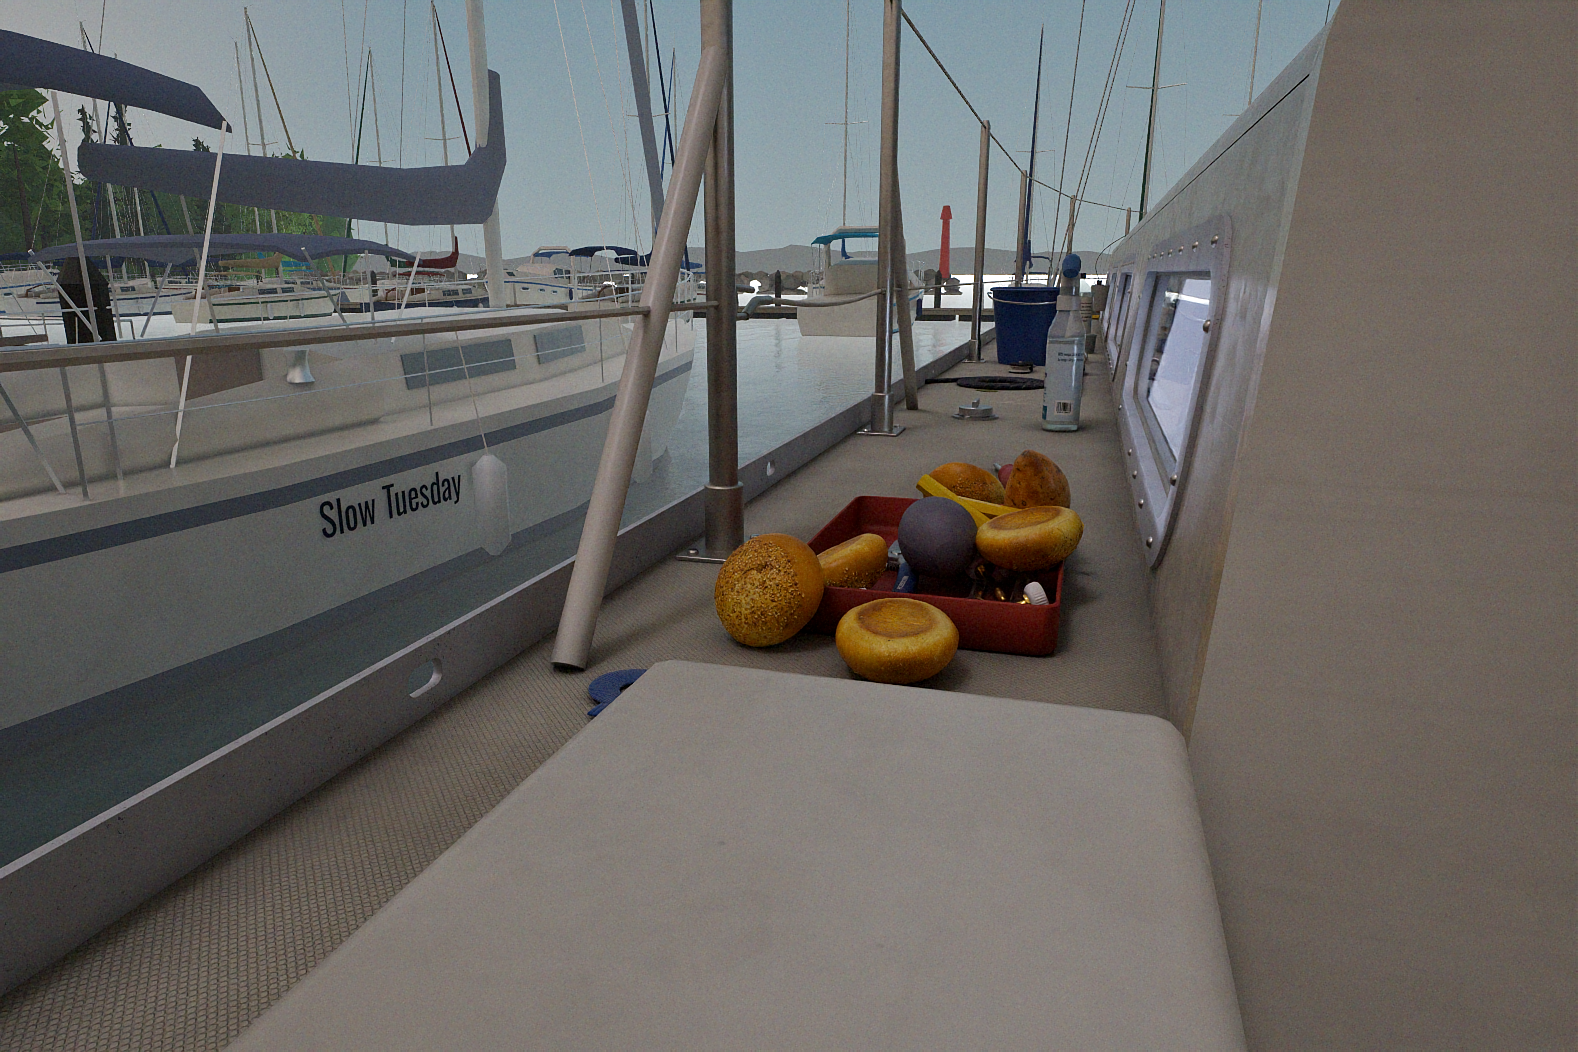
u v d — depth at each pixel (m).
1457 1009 0.424
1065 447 1.377
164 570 4.146
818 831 0.318
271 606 4.687
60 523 3.768
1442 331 0.418
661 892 0.287
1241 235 0.586
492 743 0.509
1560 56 0.404
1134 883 0.291
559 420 6.611
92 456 4.115
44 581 3.748
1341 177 0.427
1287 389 0.436
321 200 6.374
